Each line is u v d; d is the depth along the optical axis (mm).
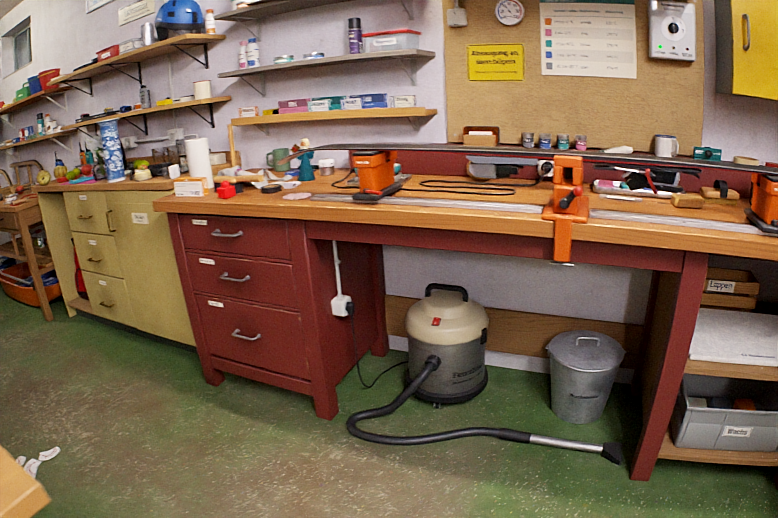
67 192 2182
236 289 1712
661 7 1255
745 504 1133
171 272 2006
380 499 1386
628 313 1746
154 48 1883
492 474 1458
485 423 1707
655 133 1463
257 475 1489
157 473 1468
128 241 2069
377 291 2063
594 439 1559
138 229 2005
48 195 2446
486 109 1671
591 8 1392
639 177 1084
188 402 1878
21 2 2559
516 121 1645
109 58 1999
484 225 1202
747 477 1235
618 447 1475
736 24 1056
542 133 1581
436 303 1735
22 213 2373
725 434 1209
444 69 1695
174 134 2265
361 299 1959
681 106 1392
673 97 1393
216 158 2132
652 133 1467
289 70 1939
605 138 1541
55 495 1294
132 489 1381
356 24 1676
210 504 1352
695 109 1375
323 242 1643
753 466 1273
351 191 1541
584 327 1798
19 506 442
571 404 1618
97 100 2497
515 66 1571
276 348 1739
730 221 1081
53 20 2454
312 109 1839
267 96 2027
